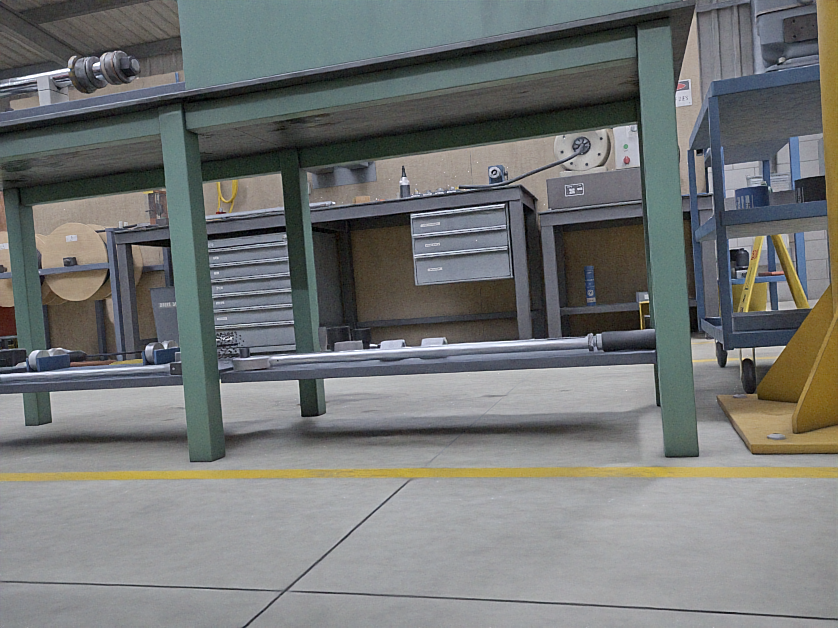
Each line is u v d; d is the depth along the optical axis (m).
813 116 2.309
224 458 1.691
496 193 3.987
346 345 1.731
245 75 1.560
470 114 1.947
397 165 4.903
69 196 2.442
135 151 2.086
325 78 1.543
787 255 3.629
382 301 4.979
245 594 0.874
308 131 1.997
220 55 1.575
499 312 4.676
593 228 4.529
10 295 5.191
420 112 1.885
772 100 2.043
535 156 4.641
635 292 4.508
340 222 4.852
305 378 1.648
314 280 2.247
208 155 2.207
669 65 1.344
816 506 1.039
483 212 4.042
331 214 4.268
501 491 1.230
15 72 10.006
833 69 1.515
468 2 1.418
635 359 1.443
